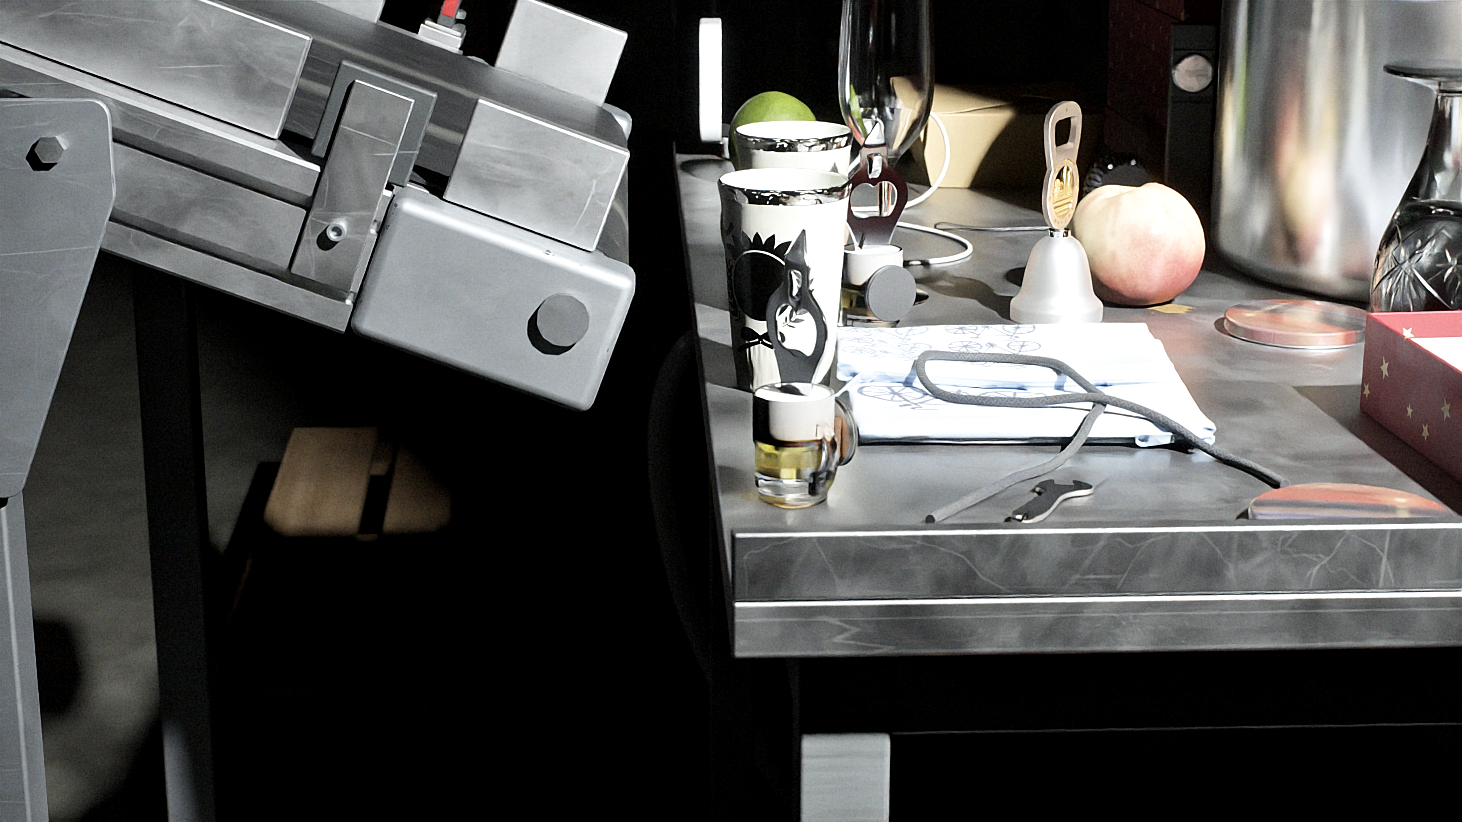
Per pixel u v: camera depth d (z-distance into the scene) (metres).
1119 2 2.066
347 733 3.286
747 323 1.309
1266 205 1.556
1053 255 1.467
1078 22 4.605
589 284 1.274
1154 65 1.952
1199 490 1.152
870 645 1.009
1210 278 1.603
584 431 4.340
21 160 1.236
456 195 1.283
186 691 1.910
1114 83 2.095
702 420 4.258
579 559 3.607
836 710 1.049
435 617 3.305
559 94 1.775
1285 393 1.322
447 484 3.893
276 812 3.045
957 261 1.655
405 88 1.243
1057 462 1.182
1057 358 1.336
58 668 3.515
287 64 1.261
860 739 1.053
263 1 1.680
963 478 1.171
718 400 1.308
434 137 1.432
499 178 1.281
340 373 5.146
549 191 1.284
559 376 1.287
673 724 3.316
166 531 1.875
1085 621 1.011
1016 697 1.051
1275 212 1.550
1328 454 1.210
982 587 1.005
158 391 1.845
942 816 2.184
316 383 5.066
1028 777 2.177
